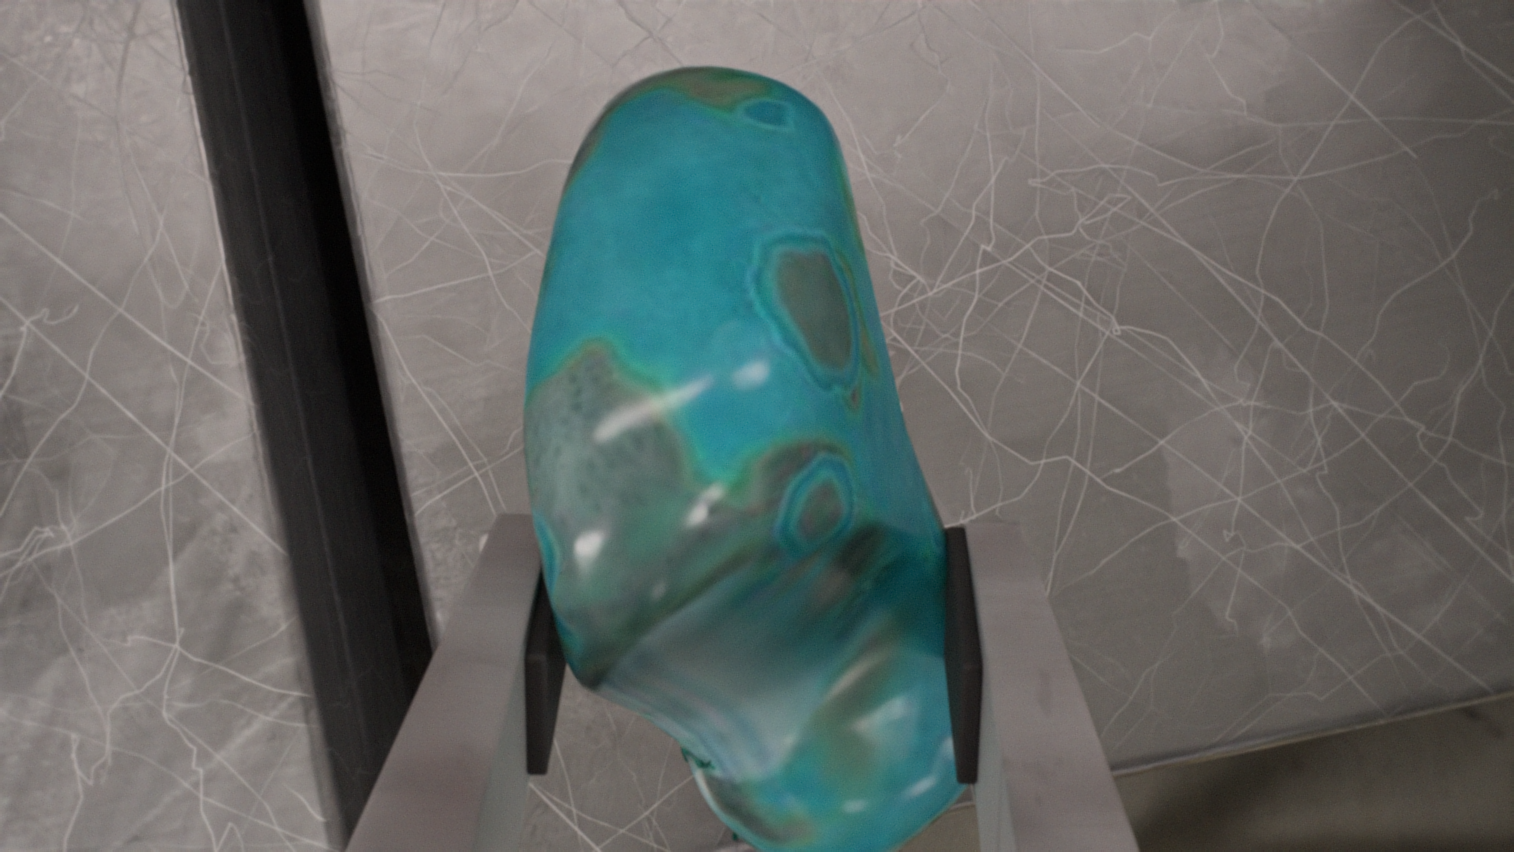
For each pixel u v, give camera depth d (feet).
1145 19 1.750
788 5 1.761
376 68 1.770
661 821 1.718
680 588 0.832
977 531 0.927
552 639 0.866
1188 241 1.736
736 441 0.828
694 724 0.904
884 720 0.932
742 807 0.937
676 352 0.833
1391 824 4.498
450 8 1.771
